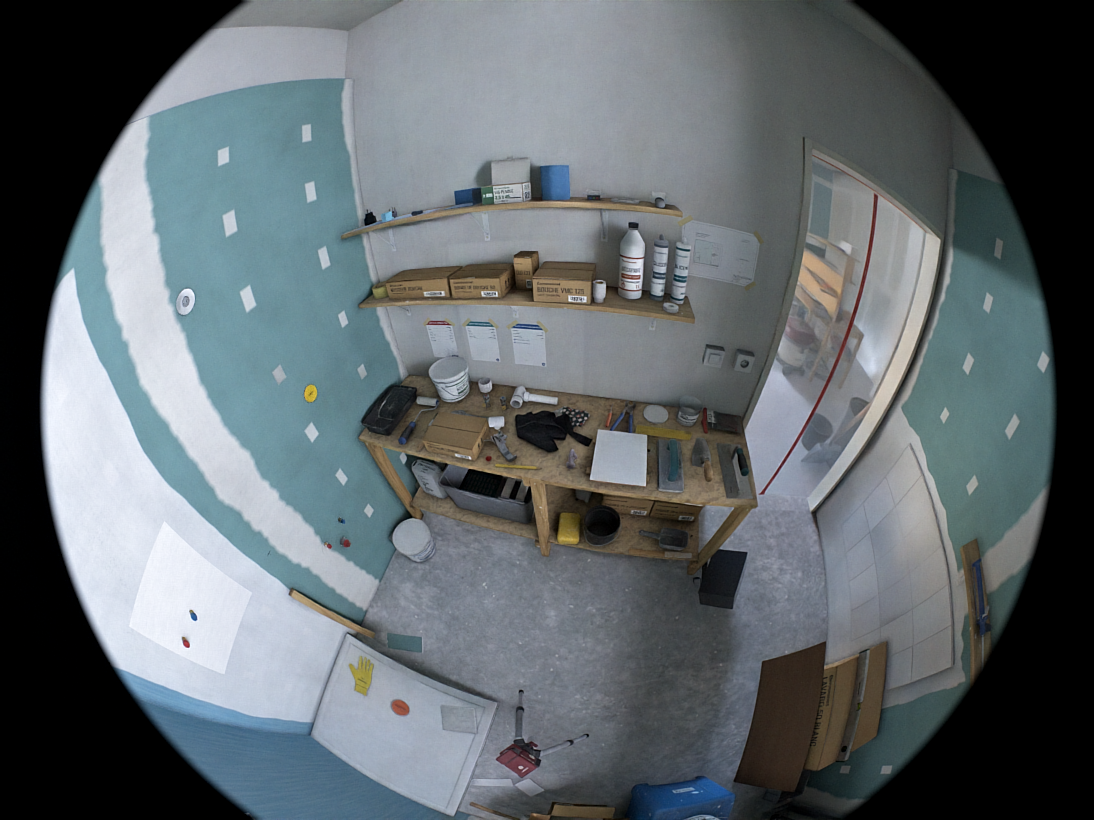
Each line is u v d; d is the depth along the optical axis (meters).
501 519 1.690
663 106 0.630
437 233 1.138
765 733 0.563
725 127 0.610
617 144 0.777
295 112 0.451
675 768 0.619
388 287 1.167
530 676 1.175
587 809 0.410
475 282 1.067
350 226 1.048
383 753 0.618
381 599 1.458
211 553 0.500
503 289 1.085
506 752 0.459
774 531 1.638
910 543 0.583
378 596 1.470
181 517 0.398
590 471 1.158
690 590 1.466
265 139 0.412
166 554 0.282
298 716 0.545
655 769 0.644
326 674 0.902
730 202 0.798
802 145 0.521
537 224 1.045
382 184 1.001
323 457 1.148
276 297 0.789
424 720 0.857
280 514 0.887
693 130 0.662
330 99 0.559
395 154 0.899
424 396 1.551
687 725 0.838
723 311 1.076
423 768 0.601
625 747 0.800
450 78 0.646
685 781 0.504
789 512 1.717
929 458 0.592
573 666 1.212
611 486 1.124
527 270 1.078
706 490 1.073
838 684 0.415
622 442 1.244
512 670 1.201
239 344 0.668
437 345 1.536
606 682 1.126
